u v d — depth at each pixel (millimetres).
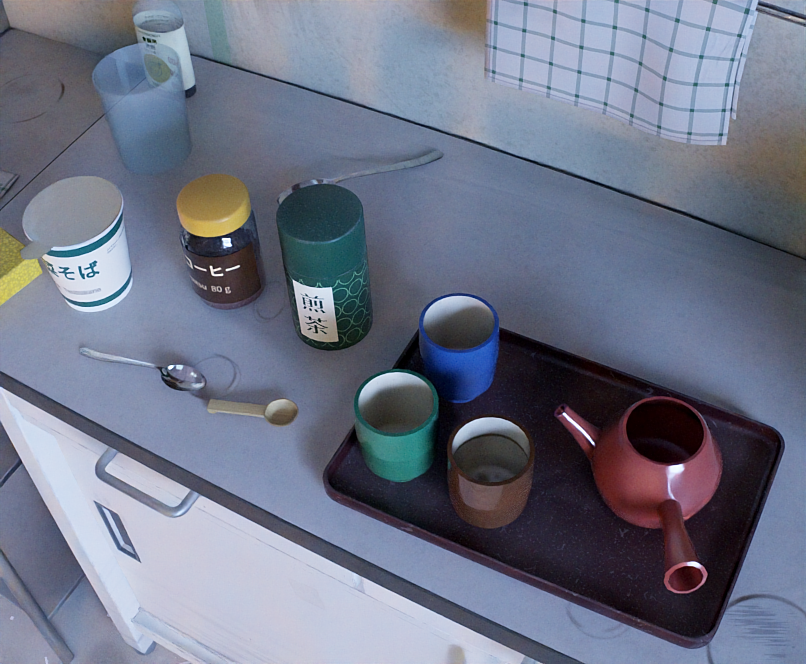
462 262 1069
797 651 787
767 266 1047
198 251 1022
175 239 1110
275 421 953
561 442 921
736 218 1073
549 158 1153
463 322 950
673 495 816
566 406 853
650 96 927
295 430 949
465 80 1136
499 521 842
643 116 949
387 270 1067
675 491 815
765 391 950
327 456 930
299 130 1213
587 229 1091
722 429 920
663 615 812
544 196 1125
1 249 1073
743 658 788
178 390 971
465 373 902
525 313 1023
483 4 1052
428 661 1158
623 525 866
